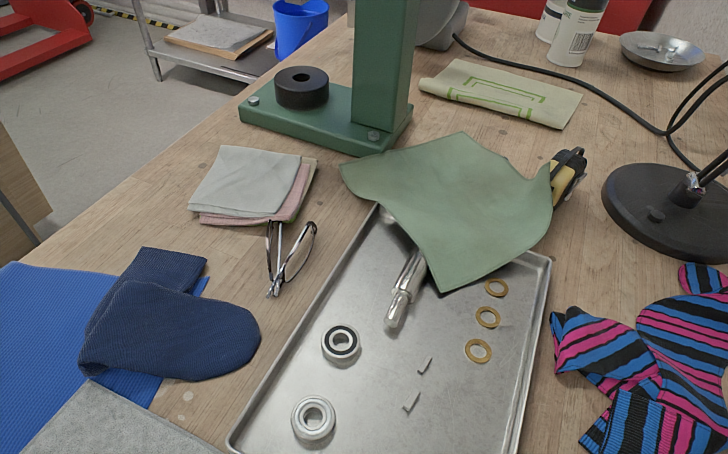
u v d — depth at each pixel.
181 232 0.483
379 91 0.544
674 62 0.816
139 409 0.343
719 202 0.523
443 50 0.826
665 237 0.481
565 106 0.703
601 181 0.574
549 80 0.768
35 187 1.561
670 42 0.855
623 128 0.667
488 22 0.946
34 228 1.509
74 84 2.432
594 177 0.579
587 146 0.629
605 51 0.864
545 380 0.377
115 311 0.358
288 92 0.595
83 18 2.651
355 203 0.526
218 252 0.465
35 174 1.884
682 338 0.408
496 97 0.703
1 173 1.423
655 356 0.376
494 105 0.671
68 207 1.751
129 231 0.481
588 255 0.481
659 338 0.408
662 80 0.785
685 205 0.508
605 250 0.488
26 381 0.358
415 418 0.348
